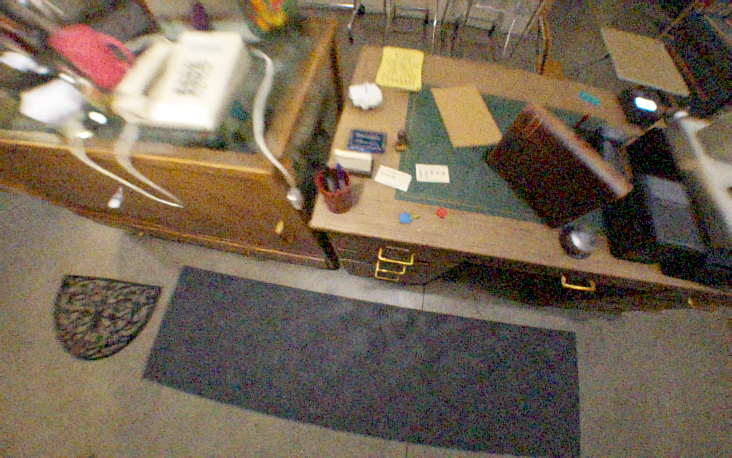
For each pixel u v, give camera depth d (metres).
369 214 0.574
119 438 0.953
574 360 1.122
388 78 0.739
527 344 1.152
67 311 1.147
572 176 0.457
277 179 0.423
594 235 0.521
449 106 0.710
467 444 0.992
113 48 0.498
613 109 0.747
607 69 2.052
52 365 1.049
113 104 0.706
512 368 1.111
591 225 0.576
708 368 1.096
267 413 1.025
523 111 0.476
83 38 0.411
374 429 1.013
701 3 1.858
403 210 0.580
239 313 1.184
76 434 0.945
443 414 1.038
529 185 0.562
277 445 0.982
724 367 1.096
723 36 1.493
